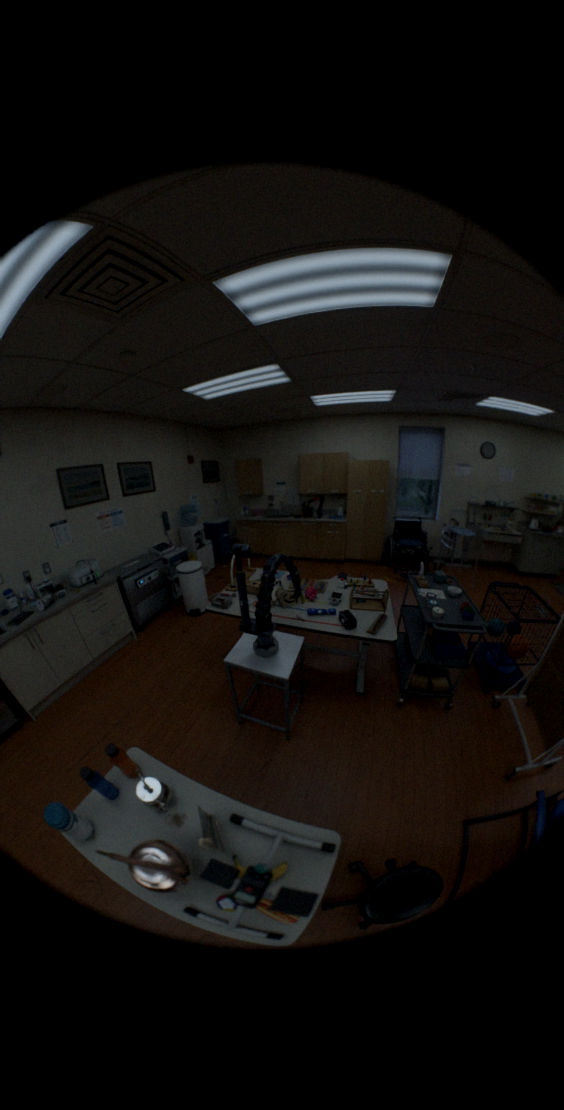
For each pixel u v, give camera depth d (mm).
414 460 3837
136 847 355
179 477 3918
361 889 450
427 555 3670
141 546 3295
